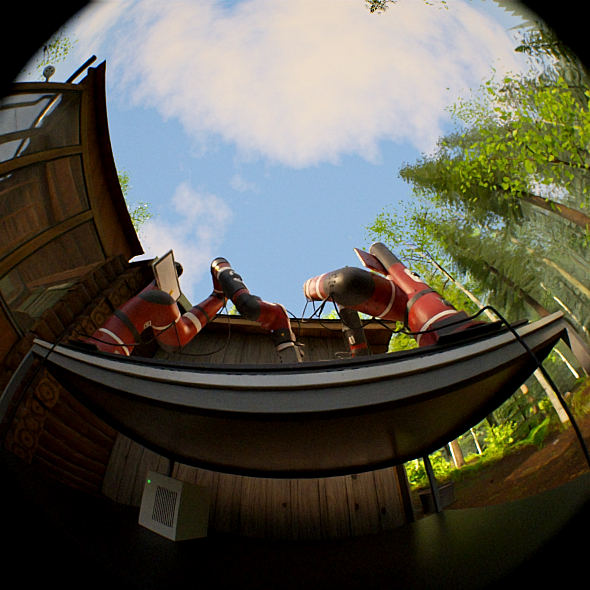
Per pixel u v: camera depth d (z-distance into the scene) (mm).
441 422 488
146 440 724
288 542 498
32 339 468
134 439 682
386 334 2242
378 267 693
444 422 499
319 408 237
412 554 184
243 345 2234
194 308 860
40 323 572
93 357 278
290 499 916
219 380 268
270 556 305
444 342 305
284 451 507
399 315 571
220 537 432
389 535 430
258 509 830
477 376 235
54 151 497
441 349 299
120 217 1646
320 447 482
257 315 700
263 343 2278
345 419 345
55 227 772
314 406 241
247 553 305
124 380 256
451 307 407
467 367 249
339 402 242
